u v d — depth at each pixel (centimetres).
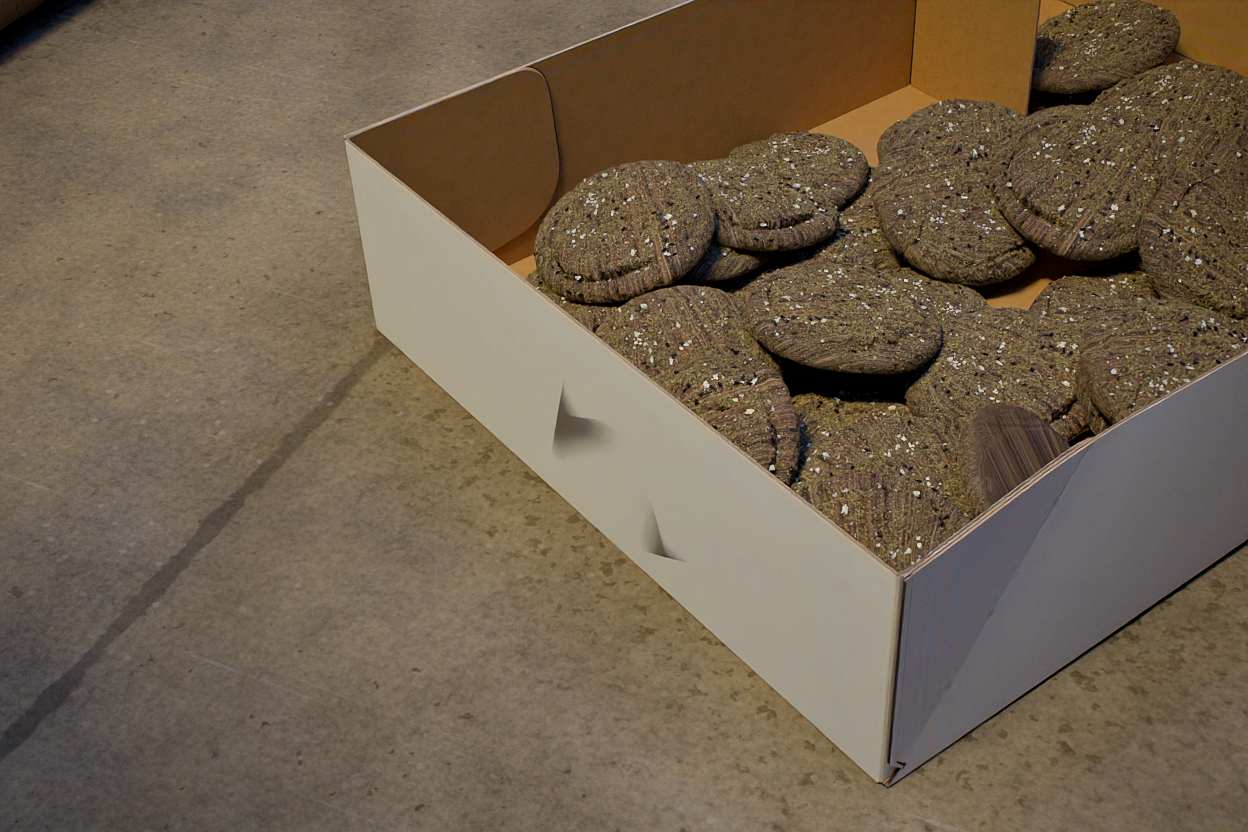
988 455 65.9
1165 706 64.0
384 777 62.4
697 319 75.8
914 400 74.0
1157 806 60.5
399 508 73.5
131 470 75.9
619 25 107.3
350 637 67.8
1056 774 61.7
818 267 78.0
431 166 80.4
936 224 81.9
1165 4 95.8
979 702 62.5
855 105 97.0
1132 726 63.3
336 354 82.0
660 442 63.9
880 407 75.2
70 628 68.6
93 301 86.0
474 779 62.2
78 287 87.0
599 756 62.9
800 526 58.1
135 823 61.2
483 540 71.9
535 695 65.2
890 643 56.6
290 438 77.3
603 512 70.8
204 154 96.7
